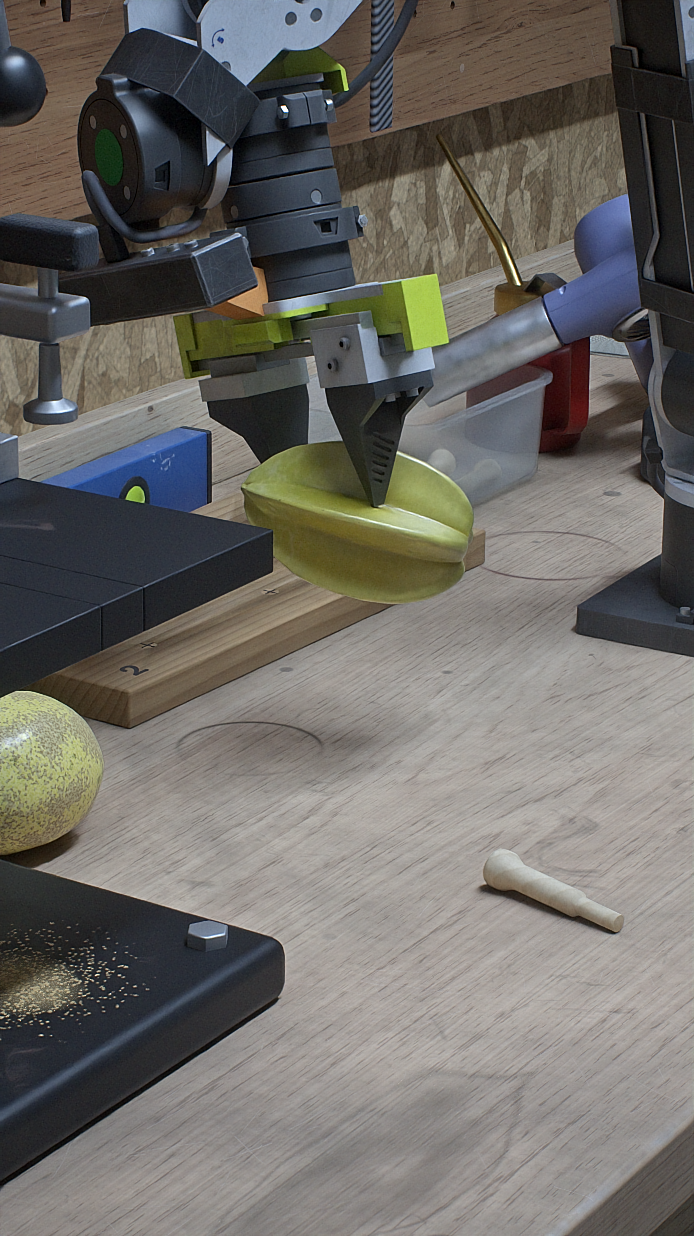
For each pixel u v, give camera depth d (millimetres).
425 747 1530
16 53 1206
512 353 1949
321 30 1414
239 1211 1097
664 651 1669
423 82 2067
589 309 1932
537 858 1400
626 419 2123
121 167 1403
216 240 1369
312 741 1536
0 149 1697
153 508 1226
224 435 1958
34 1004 1186
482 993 1267
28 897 1285
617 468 2007
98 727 1551
